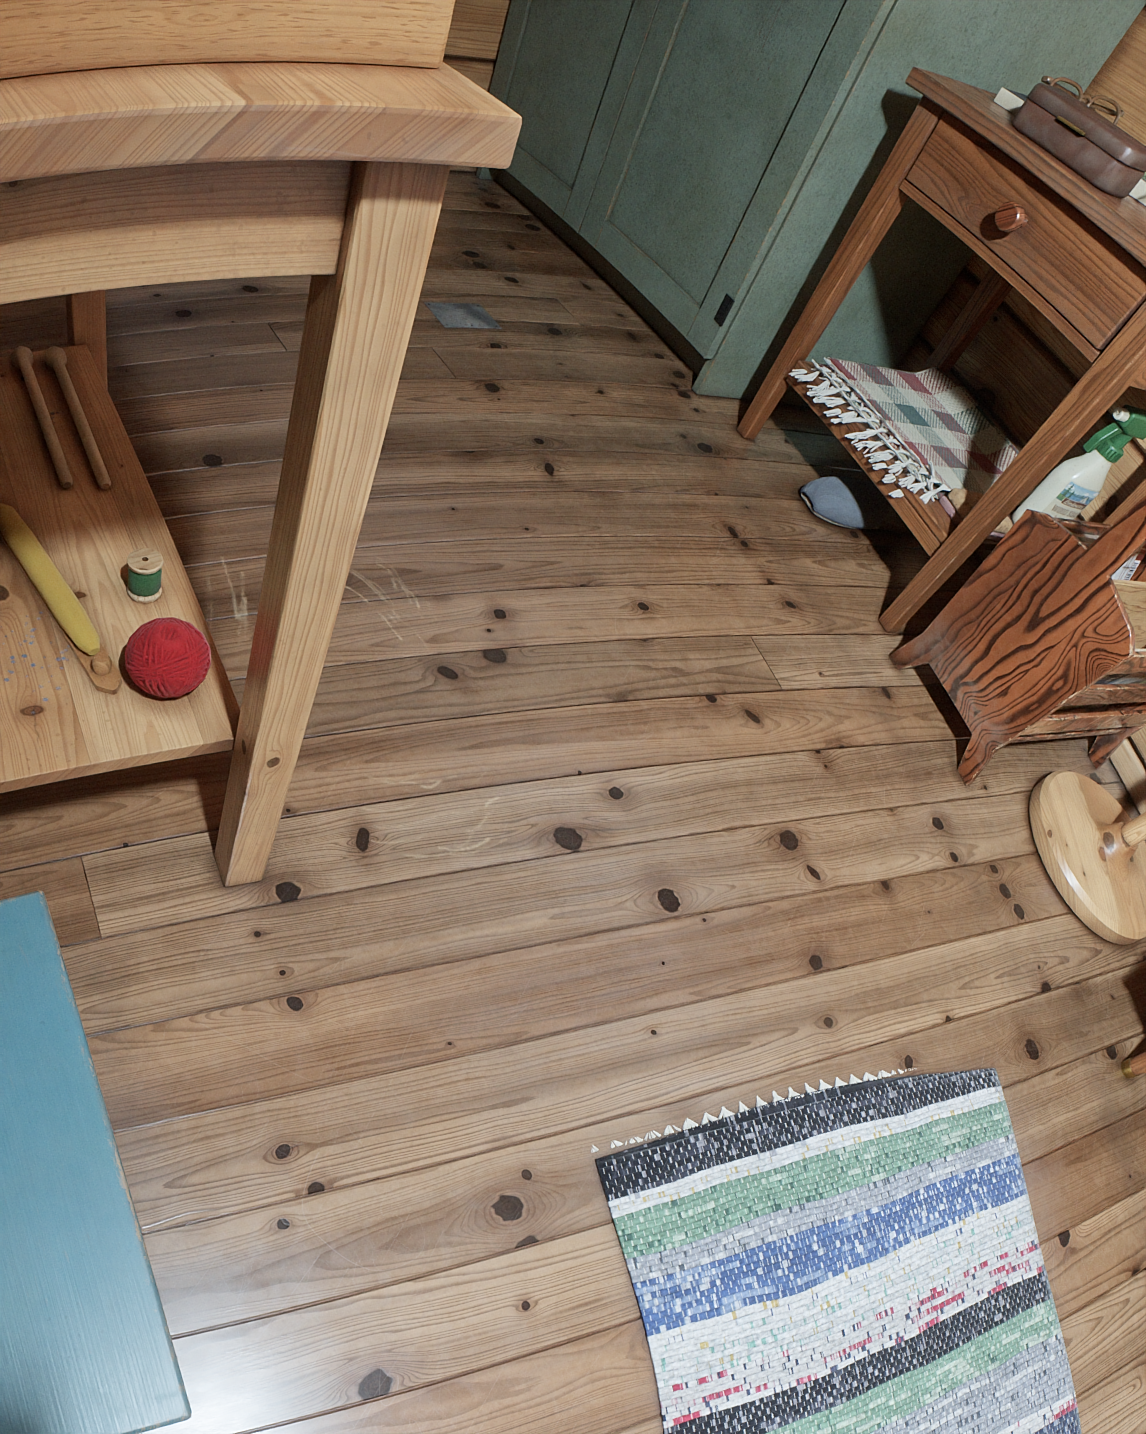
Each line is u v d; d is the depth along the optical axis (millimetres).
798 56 610
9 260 290
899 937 834
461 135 227
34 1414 535
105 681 723
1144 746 833
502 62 1067
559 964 843
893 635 956
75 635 722
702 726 914
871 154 657
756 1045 810
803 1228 754
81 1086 587
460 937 854
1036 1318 705
